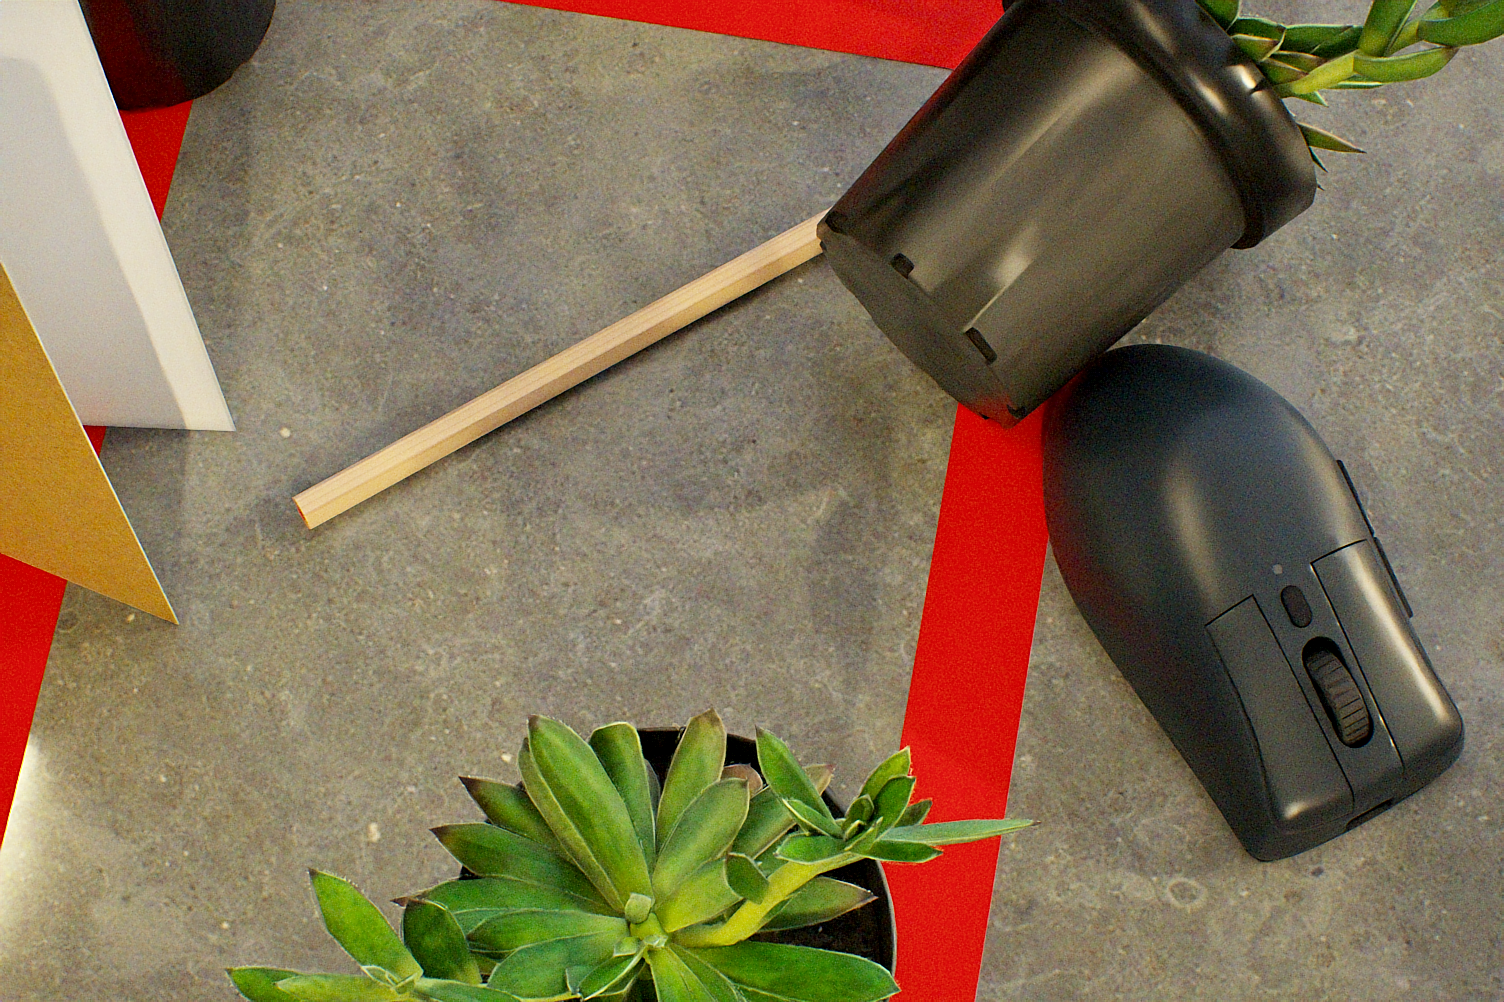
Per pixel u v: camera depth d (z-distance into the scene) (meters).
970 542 0.745
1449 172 0.782
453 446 0.748
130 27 0.740
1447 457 0.754
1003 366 0.704
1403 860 0.718
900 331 0.746
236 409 0.757
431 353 0.763
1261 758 0.701
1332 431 0.757
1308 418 0.758
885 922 0.625
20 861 0.716
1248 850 0.714
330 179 0.780
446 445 0.747
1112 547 0.715
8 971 0.706
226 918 0.711
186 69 0.770
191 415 0.747
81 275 0.676
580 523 0.747
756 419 0.757
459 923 0.604
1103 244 0.703
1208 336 0.765
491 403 0.749
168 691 0.731
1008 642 0.736
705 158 0.782
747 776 0.633
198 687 0.732
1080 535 0.724
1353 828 0.717
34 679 0.732
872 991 0.597
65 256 0.667
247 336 0.764
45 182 0.634
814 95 0.789
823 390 0.760
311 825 0.720
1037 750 0.727
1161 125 0.701
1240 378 0.724
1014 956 0.709
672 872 0.616
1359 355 0.764
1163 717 0.721
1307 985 0.707
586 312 0.767
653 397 0.759
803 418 0.757
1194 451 0.708
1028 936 0.711
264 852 0.717
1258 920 0.712
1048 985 0.707
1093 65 0.703
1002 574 0.743
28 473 0.671
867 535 0.746
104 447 0.753
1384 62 0.706
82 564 0.722
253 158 0.782
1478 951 0.710
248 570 0.742
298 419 0.756
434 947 0.580
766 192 0.779
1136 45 0.699
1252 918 0.713
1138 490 0.711
